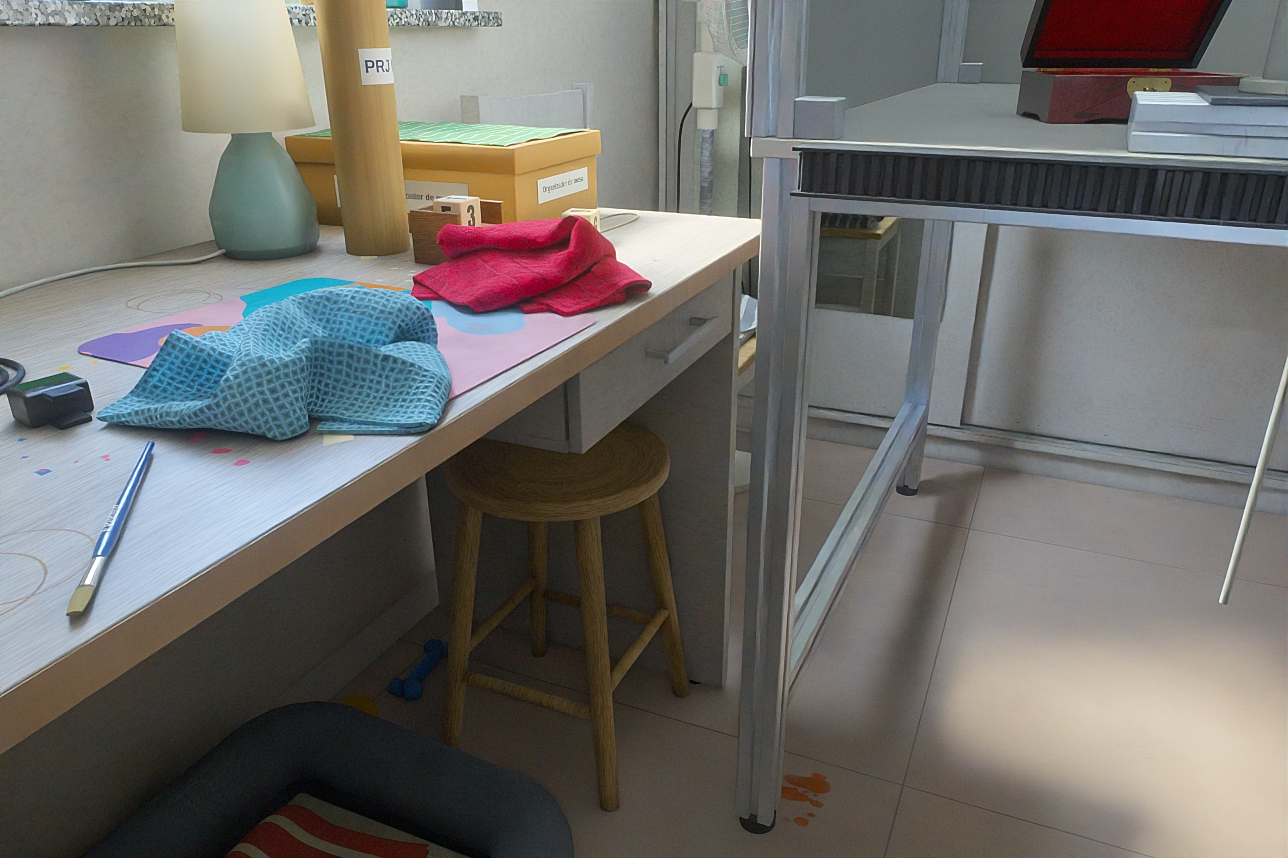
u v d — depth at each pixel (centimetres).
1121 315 203.1
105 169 100.2
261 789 116.5
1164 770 133.1
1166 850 120.1
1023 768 133.6
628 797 128.9
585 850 120.5
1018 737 139.5
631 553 146.3
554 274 83.9
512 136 113.9
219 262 102.0
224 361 62.3
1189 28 107.7
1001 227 206.4
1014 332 213.5
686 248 107.6
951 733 140.4
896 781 131.4
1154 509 205.7
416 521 163.0
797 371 96.6
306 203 104.1
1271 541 192.6
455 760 117.4
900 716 143.9
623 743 138.7
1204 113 74.2
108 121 99.7
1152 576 180.5
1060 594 174.9
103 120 99.2
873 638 162.4
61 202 96.4
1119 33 109.0
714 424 131.9
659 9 215.3
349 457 55.1
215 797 111.7
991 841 121.6
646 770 133.6
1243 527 77.5
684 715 144.3
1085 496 211.6
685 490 137.9
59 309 84.9
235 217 100.4
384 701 147.5
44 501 50.0
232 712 129.8
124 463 54.4
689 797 128.9
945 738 139.4
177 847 106.4
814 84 105.4
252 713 133.5
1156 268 197.0
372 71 97.5
